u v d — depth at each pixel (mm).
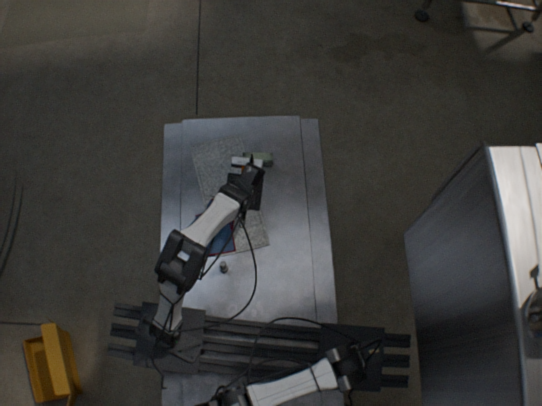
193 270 1055
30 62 2785
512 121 2758
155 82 2745
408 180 2581
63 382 1840
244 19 2938
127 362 2184
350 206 2514
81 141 2592
